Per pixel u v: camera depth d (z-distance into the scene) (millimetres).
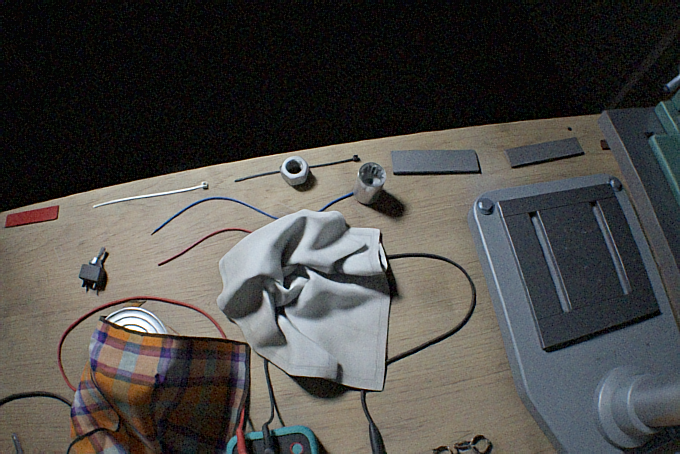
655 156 277
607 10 1270
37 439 411
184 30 1878
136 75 1768
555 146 576
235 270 471
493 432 438
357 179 509
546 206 503
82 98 1720
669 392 327
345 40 1860
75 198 530
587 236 490
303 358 433
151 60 1803
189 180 543
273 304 458
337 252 475
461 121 1706
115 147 1620
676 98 279
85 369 407
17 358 445
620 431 393
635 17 1155
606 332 453
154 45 1840
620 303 458
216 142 1635
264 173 548
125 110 1692
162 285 490
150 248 507
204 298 486
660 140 275
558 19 1556
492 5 2010
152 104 1704
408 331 479
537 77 1791
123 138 1637
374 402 449
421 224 529
